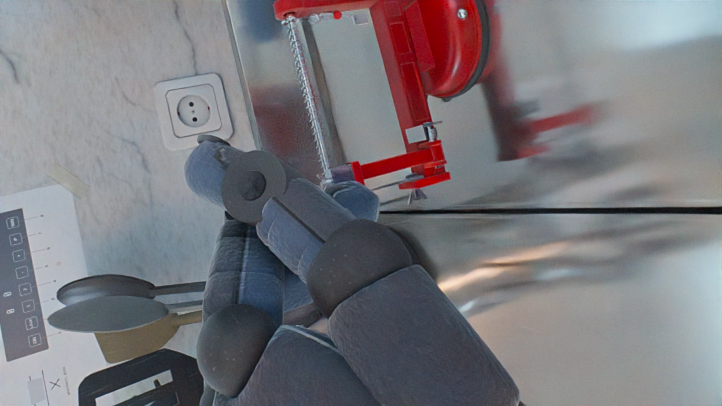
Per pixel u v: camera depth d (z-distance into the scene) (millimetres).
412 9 361
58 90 530
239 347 91
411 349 81
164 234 540
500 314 378
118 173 536
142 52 565
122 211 531
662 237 250
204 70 584
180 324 503
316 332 94
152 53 568
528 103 312
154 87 553
